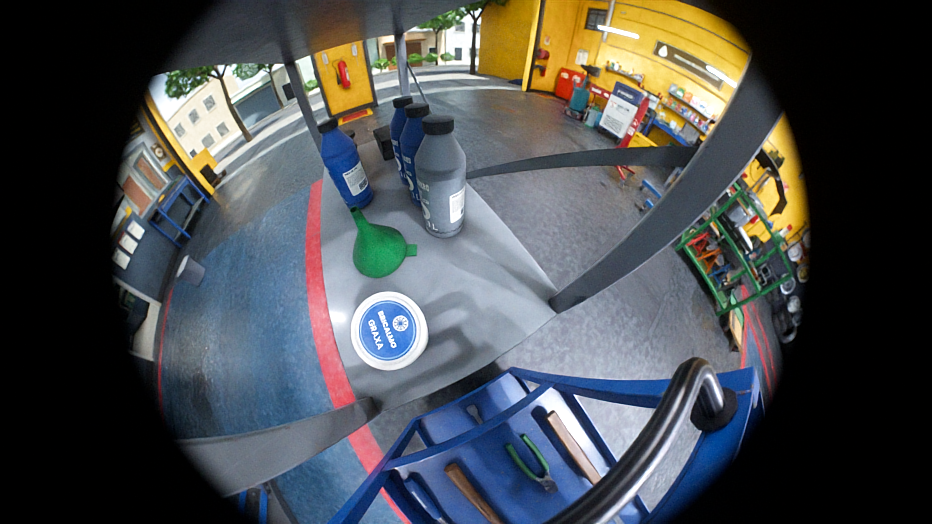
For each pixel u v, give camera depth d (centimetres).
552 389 30.3
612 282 17.1
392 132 35.4
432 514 11.1
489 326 28.9
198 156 214.5
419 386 23.0
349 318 28.4
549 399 29.0
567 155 20.0
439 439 44.5
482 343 27.3
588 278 20.7
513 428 25.7
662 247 10.4
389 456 21.8
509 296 31.9
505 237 39.3
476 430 24.8
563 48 325.4
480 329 28.6
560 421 23.2
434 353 26.2
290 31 8.6
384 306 22.2
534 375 38.9
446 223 34.4
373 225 30.6
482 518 11.0
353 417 14.1
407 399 21.5
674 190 8.0
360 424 14.1
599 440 19.1
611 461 14.9
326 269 33.7
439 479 18.3
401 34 35.9
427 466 20.2
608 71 284.7
